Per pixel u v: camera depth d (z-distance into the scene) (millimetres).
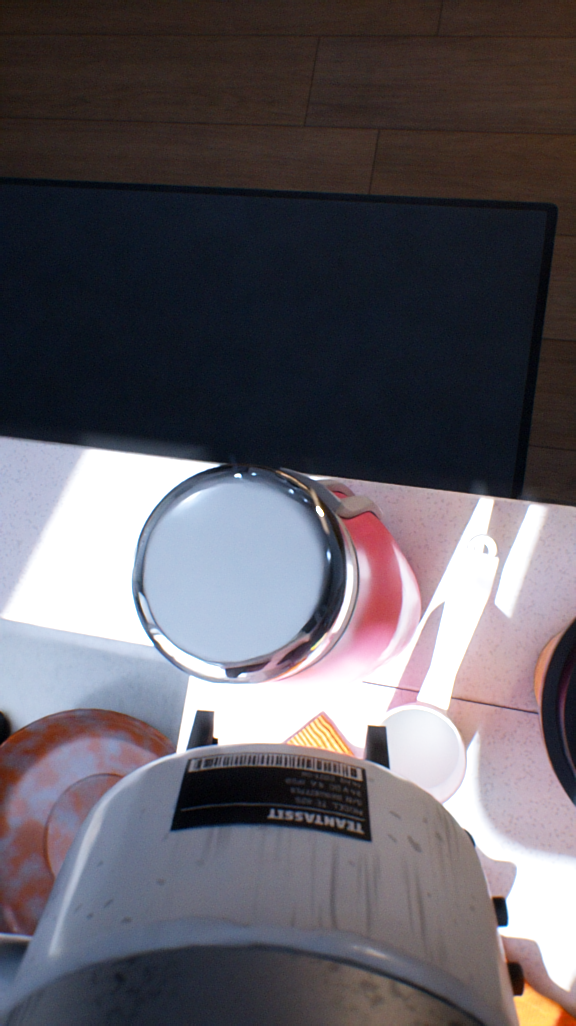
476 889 127
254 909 106
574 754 220
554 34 1385
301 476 211
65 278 1494
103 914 110
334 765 136
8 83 1591
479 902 125
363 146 1423
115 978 86
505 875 367
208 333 1421
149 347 1440
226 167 1470
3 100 1587
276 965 85
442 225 1367
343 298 1382
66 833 639
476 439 1302
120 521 430
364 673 255
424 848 125
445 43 1422
